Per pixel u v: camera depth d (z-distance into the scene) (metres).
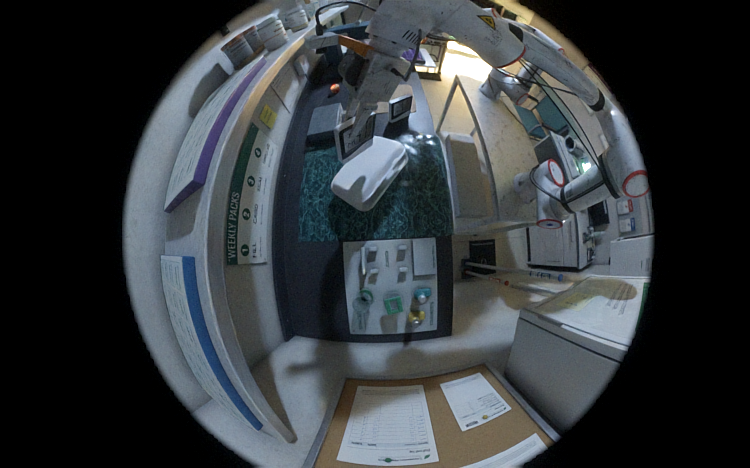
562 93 0.495
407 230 0.521
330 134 0.530
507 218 0.555
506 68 1.102
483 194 1.121
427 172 0.537
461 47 1.796
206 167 0.084
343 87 0.589
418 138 0.551
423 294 0.438
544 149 1.000
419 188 0.530
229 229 0.278
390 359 0.392
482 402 0.160
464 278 1.338
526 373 0.159
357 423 0.149
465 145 1.160
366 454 0.076
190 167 0.069
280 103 0.407
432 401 0.202
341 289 0.508
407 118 0.562
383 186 0.504
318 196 0.534
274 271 0.456
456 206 1.170
